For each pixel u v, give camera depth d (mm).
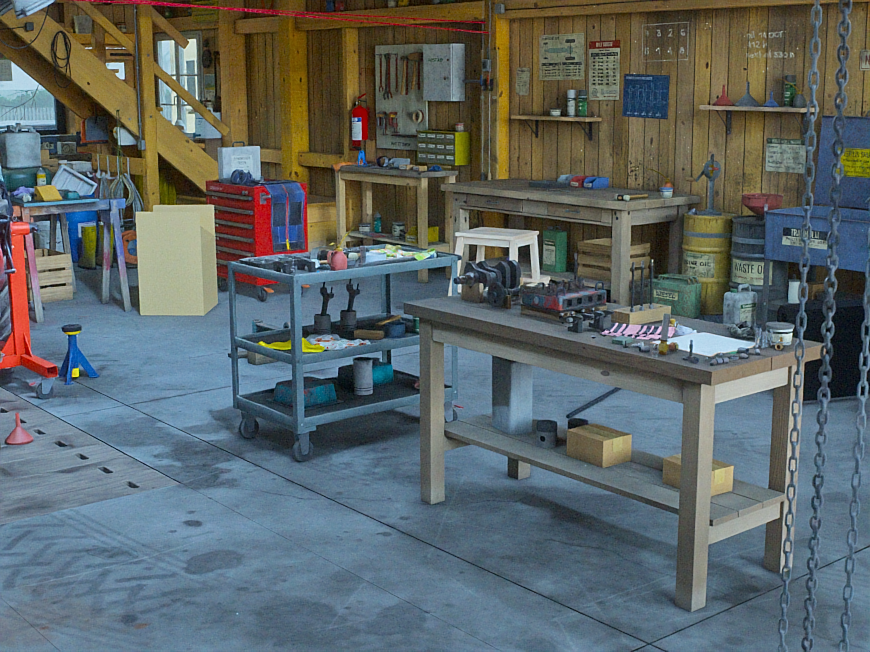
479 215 10155
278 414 5445
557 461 4456
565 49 9146
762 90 7849
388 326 5709
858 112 7336
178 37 11146
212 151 12890
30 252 8488
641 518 4703
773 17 7711
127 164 11227
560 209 8404
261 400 5712
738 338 4109
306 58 11796
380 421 6046
